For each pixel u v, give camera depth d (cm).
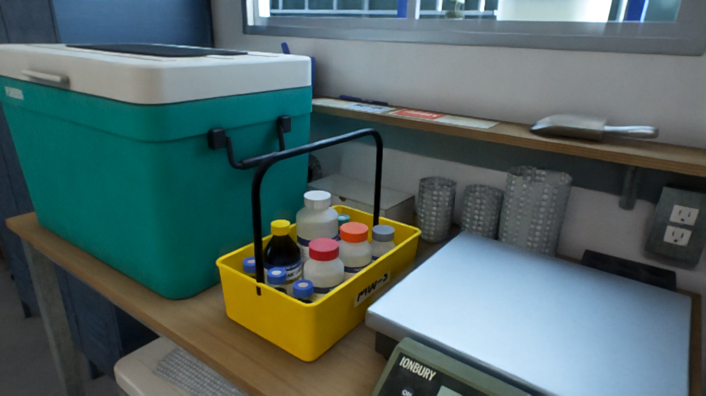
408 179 111.4
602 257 83.1
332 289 64.3
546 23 85.4
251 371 59.4
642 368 50.4
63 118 74.1
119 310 135.4
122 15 116.1
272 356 62.2
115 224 76.1
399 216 99.4
